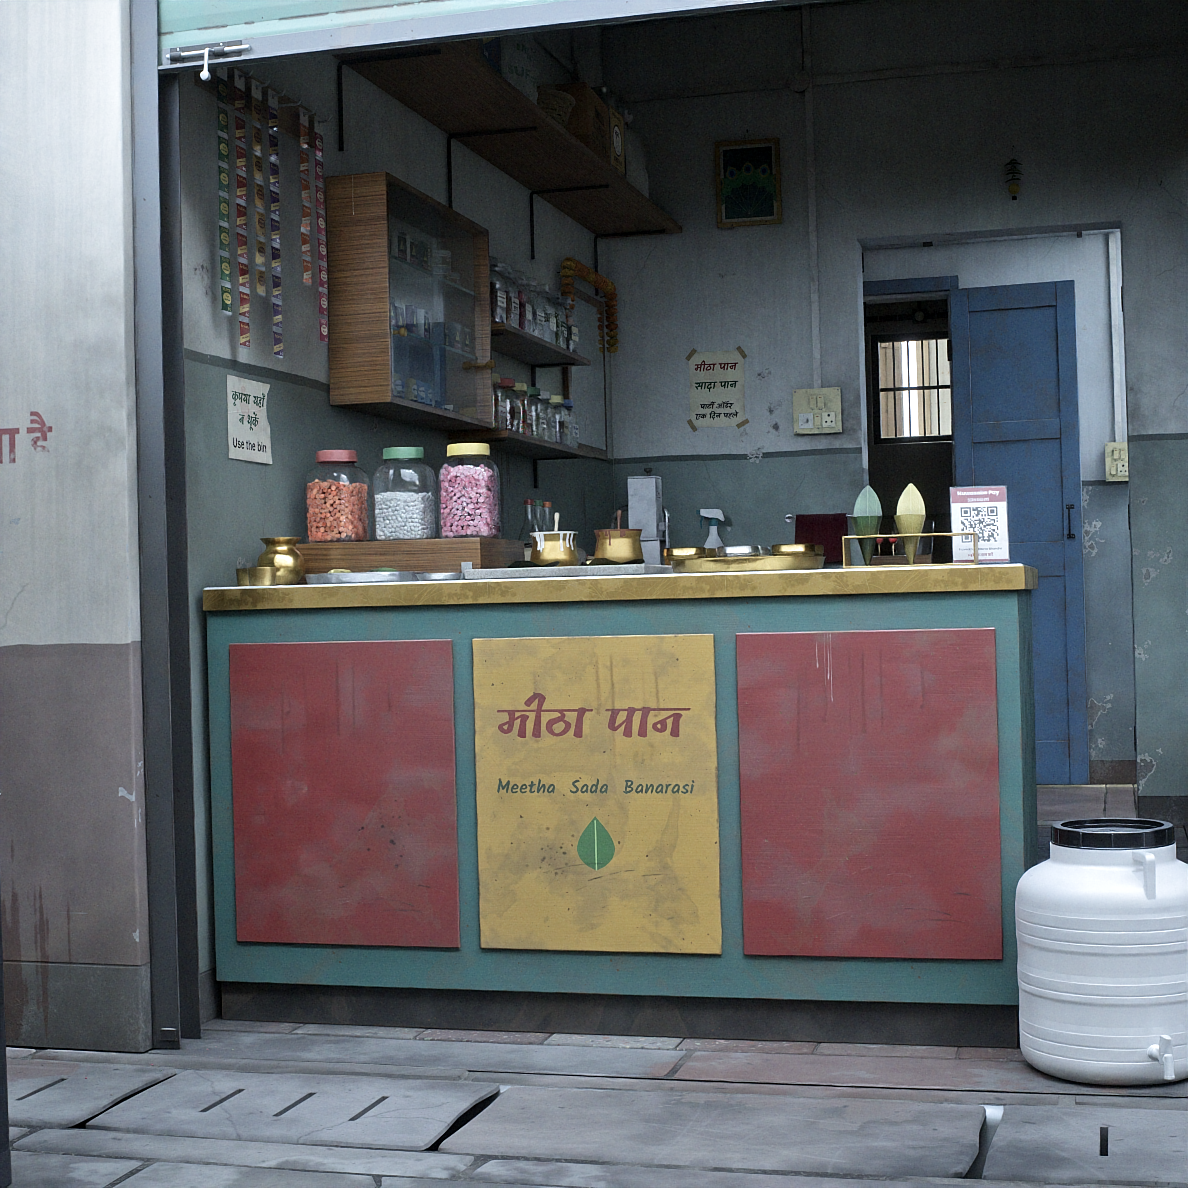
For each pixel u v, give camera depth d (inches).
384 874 140.11
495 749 137.85
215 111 149.69
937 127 255.93
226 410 150.43
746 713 132.97
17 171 137.25
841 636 131.22
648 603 135.17
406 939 139.65
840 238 259.43
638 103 267.01
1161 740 248.10
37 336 136.75
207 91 148.04
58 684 136.23
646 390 266.64
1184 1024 117.67
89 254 135.64
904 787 130.05
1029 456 301.90
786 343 261.40
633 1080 124.01
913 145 256.79
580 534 250.25
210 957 145.03
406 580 143.88
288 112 161.72
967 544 135.58
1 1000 103.20
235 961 143.65
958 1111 113.94
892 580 130.10
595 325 256.80
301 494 164.08
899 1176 102.02
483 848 138.08
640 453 266.84
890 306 465.20
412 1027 140.76
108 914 135.12
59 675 136.21
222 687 143.95
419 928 139.38
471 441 202.82
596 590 135.66
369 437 179.59
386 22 131.49
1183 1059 117.56
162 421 135.54
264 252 153.79
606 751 135.64
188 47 135.42
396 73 178.94
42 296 136.65
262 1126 114.49
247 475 153.81
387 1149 109.78
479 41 183.31
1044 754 300.87
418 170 194.36
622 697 135.34
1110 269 301.69
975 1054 127.85
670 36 265.80
